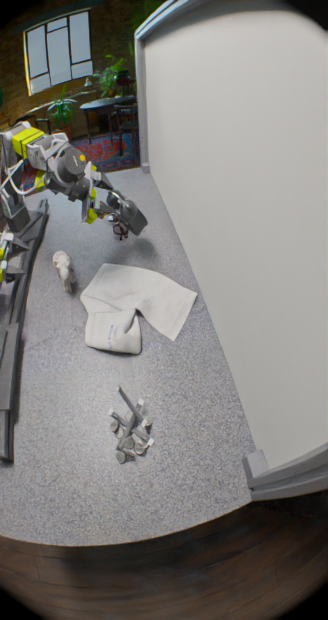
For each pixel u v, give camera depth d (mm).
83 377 493
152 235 775
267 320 322
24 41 2350
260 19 138
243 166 305
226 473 375
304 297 232
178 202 696
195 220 572
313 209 191
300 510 333
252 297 358
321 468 172
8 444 376
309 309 226
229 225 395
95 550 733
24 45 2425
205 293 593
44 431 418
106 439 418
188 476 377
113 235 782
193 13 264
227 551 724
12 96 3178
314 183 179
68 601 524
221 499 347
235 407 450
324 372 207
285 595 482
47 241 786
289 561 619
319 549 601
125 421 433
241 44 199
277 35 133
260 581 590
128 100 2869
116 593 601
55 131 3480
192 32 303
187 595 600
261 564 650
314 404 225
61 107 3063
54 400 459
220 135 346
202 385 481
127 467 388
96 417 443
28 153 426
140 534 314
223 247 438
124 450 407
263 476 293
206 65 309
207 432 424
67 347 536
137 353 521
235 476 370
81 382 486
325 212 175
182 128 520
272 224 270
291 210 227
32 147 407
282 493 236
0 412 399
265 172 257
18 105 3396
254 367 381
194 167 503
